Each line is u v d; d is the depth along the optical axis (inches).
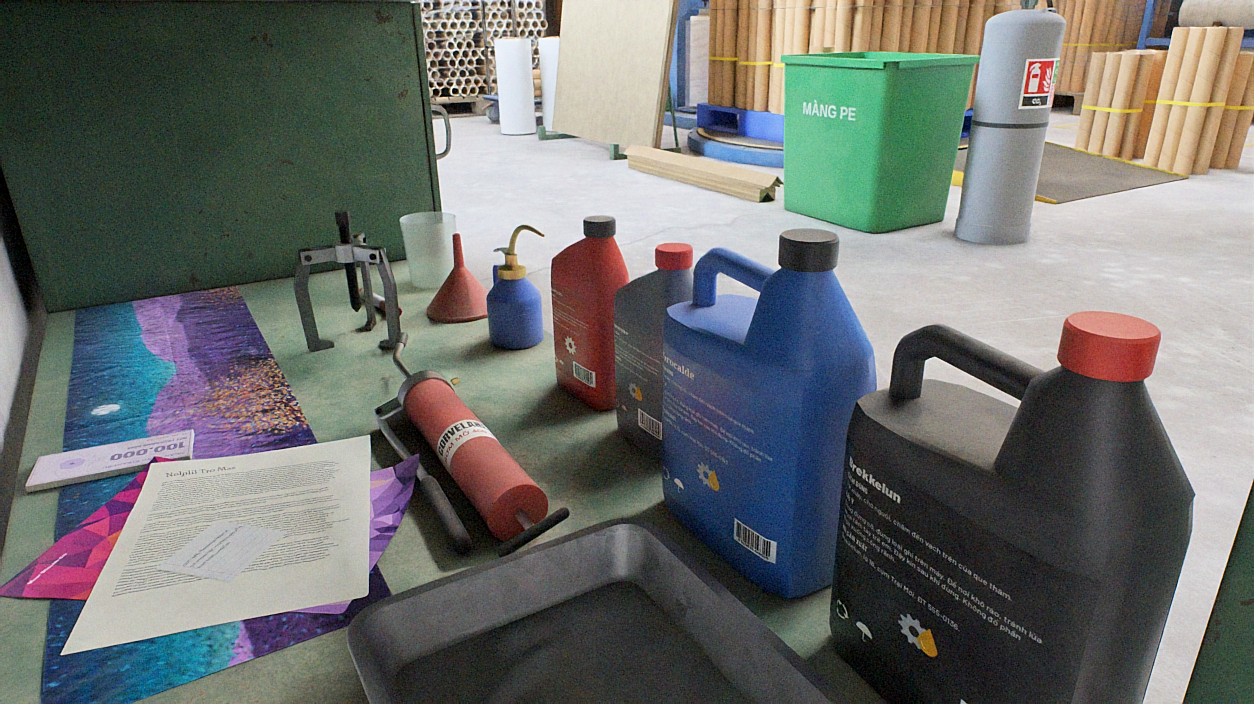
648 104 148.94
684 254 30.50
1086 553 15.91
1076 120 196.90
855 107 95.31
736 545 26.38
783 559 24.98
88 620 25.17
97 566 27.65
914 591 19.81
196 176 53.47
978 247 92.18
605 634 24.31
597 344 36.66
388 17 56.33
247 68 52.98
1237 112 132.25
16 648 24.19
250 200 55.58
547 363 43.51
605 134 162.55
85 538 29.15
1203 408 54.45
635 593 26.01
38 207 49.72
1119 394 15.93
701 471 27.24
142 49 49.83
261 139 54.72
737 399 24.59
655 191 123.63
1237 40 123.05
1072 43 205.40
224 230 55.35
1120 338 15.51
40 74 47.75
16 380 43.56
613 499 31.19
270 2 52.46
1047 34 84.72
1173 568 16.83
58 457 33.99
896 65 89.72
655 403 32.55
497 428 36.68
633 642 23.98
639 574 26.54
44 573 27.35
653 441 33.36
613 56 158.27
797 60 100.85
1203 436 50.90
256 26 52.49
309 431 36.54
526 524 27.54
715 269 27.11
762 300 23.96
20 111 47.83
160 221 53.25
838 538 22.68
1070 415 16.27
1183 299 74.88
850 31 133.40
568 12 172.56
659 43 144.86
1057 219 104.08
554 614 25.14
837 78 96.60
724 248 26.86
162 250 53.84
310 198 57.51
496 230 101.98
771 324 23.49
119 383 41.61
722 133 161.24
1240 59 129.44
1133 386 15.95
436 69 221.27
